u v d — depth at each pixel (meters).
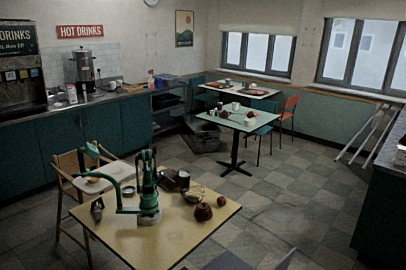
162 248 1.421
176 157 3.937
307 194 3.211
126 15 3.907
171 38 4.662
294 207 2.981
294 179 3.503
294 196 3.166
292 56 4.479
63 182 3.258
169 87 4.243
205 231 1.543
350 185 3.414
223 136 4.694
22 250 2.299
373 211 2.106
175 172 1.925
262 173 3.610
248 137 4.688
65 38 3.358
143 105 3.778
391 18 3.458
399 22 3.494
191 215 1.662
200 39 5.216
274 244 2.482
